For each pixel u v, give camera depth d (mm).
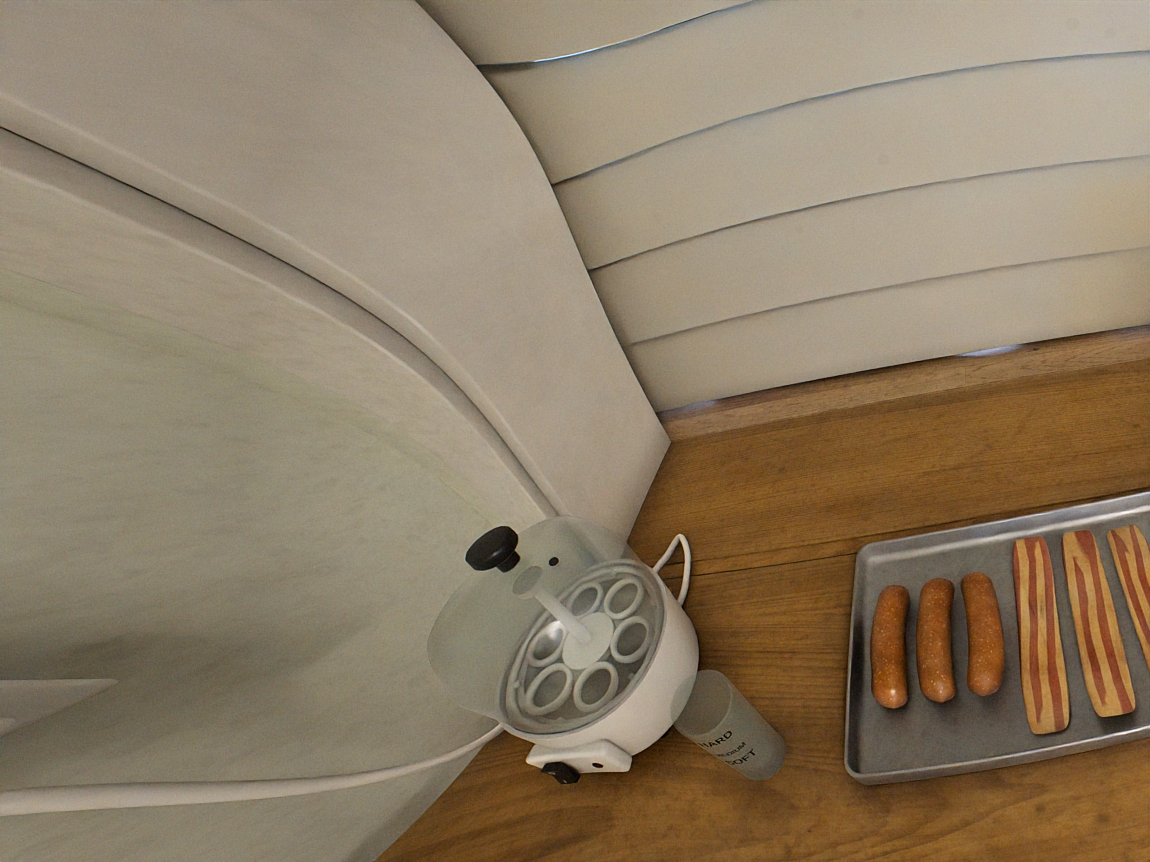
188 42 263
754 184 530
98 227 247
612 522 492
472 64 355
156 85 253
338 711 315
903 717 379
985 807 333
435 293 310
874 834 317
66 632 270
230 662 292
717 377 671
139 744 278
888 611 419
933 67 496
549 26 371
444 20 360
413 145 313
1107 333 751
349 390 304
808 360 686
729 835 305
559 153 437
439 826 303
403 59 320
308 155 276
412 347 305
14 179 237
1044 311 712
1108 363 700
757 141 505
